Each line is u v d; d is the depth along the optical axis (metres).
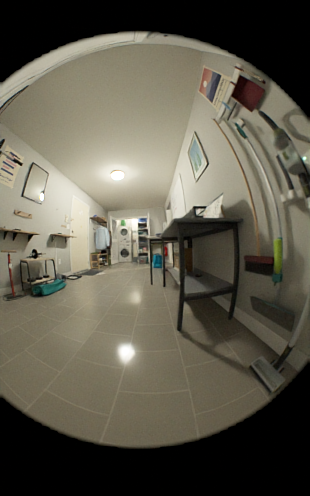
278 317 0.222
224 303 0.864
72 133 1.229
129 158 2.125
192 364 0.357
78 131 1.225
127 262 5.484
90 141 1.513
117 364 0.408
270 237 0.412
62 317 0.821
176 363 0.392
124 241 5.761
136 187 3.456
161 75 0.408
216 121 0.545
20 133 0.720
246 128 0.330
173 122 1.191
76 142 1.454
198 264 1.644
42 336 0.488
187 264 1.442
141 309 1.107
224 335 0.506
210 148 0.883
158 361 0.427
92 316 0.931
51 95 0.407
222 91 0.258
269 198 0.382
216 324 0.658
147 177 2.907
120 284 2.037
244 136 0.359
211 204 0.962
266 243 0.447
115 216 5.608
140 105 0.913
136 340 0.632
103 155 1.948
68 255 2.616
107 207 5.093
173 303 1.185
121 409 0.121
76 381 0.234
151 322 0.857
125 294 1.550
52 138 1.175
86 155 1.856
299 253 0.198
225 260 0.938
